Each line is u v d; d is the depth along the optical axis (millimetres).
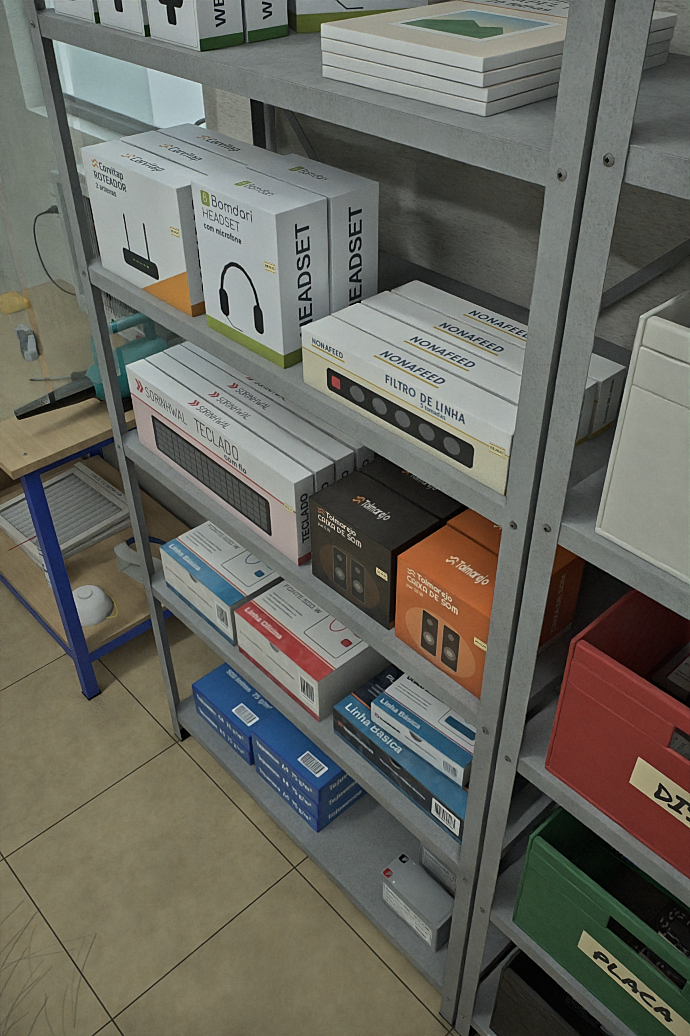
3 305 2387
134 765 2126
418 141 804
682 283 1129
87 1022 1675
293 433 1370
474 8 945
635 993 1165
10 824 2003
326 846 1848
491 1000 1607
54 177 2057
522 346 1044
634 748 957
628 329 1218
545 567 920
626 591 1319
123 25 1095
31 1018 1681
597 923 1162
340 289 1162
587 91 659
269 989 1720
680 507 775
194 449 1471
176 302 1296
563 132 689
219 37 1012
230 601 1664
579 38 646
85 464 2830
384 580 1208
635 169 660
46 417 1950
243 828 1993
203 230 1159
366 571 1232
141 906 1852
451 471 980
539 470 877
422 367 1006
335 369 1071
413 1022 1672
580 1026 1565
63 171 1341
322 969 1749
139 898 1865
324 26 880
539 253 755
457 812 1357
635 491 804
